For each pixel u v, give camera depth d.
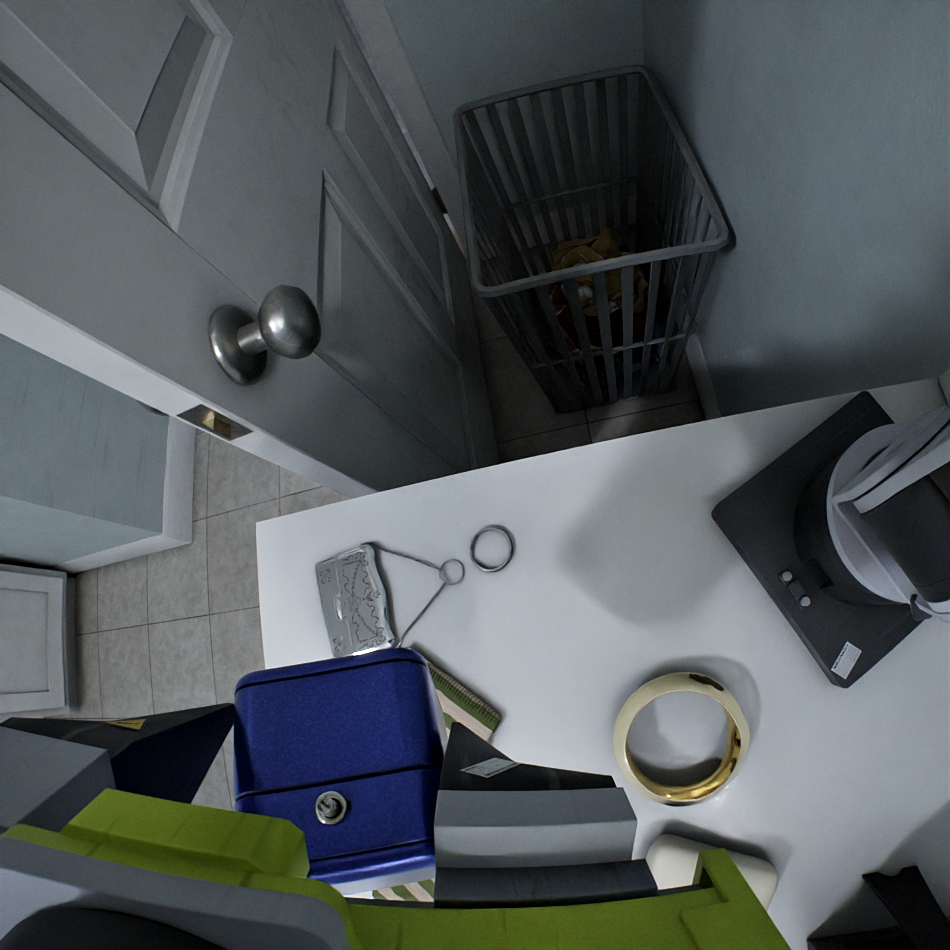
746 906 0.070
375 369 0.601
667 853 0.259
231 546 1.354
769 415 0.331
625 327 0.894
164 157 0.269
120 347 0.221
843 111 0.342
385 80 0.818
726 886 0.076
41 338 0.186
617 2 0.738
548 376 1.300
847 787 0.271
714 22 0.505
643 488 0.334
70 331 0.190
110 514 1.101
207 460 1.438
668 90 0.790
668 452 0.337
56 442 0.955
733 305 0.825
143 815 0.052
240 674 1.263
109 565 1.430
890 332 0.390
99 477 1.080
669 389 1.235
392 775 0.123
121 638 1.359
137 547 1.321
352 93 0.669
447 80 0.857
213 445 1.447
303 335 0.318
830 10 0.297
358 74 0.707
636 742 0.300
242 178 0.355
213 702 1.258
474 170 0.875
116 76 0.213
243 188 0.356
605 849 0.083
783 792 0.278
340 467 0.462
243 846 0.052
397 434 0.626
